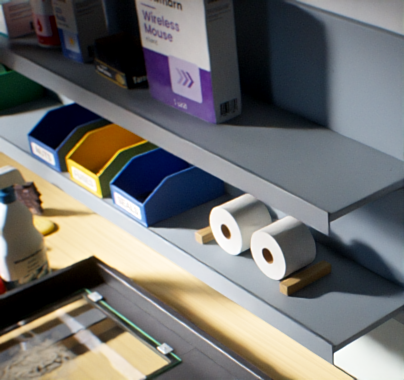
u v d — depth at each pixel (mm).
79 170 1626
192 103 1375
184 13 1295
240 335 1674
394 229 1336
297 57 1333
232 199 1603
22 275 1743
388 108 1241
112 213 1580
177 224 1534
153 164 1607
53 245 1934
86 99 1475
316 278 1391
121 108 1404
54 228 1991
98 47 1498
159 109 1409
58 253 1908
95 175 1592
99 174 1584
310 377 1575
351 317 1316
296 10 1293
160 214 1533
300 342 1310
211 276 1419
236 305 1751
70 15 1526
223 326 1697
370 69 1235
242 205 1428
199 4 1266
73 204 2077
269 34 1358
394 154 1270
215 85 1329
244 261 1439
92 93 1453
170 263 1873
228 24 1305
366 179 1217
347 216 1403
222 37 1305
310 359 1616
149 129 1369
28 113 1910
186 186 1547
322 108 1340
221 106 1353
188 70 1346
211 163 1283
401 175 1226
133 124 1398
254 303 1358
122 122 1420
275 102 1415
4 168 1665
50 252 1911
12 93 1924
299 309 1333
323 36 1275
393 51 1190
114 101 1435
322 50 1288
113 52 1466
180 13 1301
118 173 1567
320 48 1289
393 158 1267
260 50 1389
